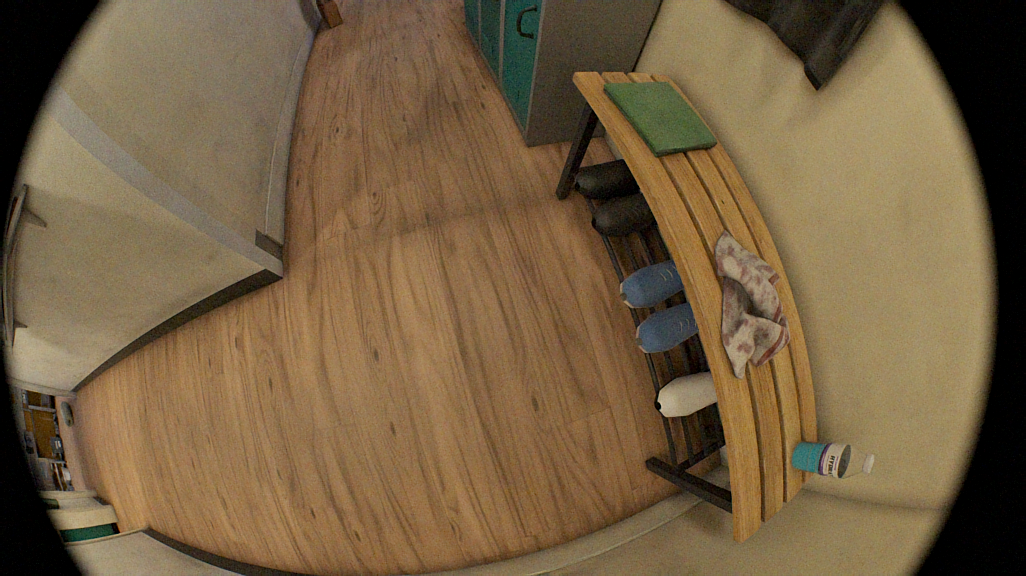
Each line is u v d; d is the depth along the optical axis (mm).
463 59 1132
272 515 683
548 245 916
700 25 389
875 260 221
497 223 929
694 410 609
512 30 679
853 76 125
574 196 958
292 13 905
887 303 202
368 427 782
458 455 773
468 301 872
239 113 633
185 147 403
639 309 876
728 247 448
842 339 321
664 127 487
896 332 180
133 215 295
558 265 902
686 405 606
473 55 1141
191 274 602
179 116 353
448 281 884
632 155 489
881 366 215
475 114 1038
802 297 424
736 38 326
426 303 868
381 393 807
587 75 543
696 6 359
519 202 948
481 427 793
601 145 1016
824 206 316
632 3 451
